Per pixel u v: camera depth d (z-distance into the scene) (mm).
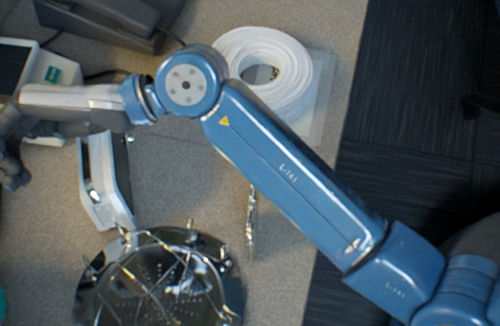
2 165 1049
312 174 1027
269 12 1488
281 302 1175
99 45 1436
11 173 1052
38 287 1179
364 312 1953
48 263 1201
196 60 1010
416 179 2165
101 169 1173
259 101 1060
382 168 2182
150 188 1276
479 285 1024
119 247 1207
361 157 2200
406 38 2439
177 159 1307
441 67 2380
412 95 2320
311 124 1351
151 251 1207
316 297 1972
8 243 1217
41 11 1414
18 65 1281
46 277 1188
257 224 1227
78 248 1215
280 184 1031
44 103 1030
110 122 1040
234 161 1033
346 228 1033
